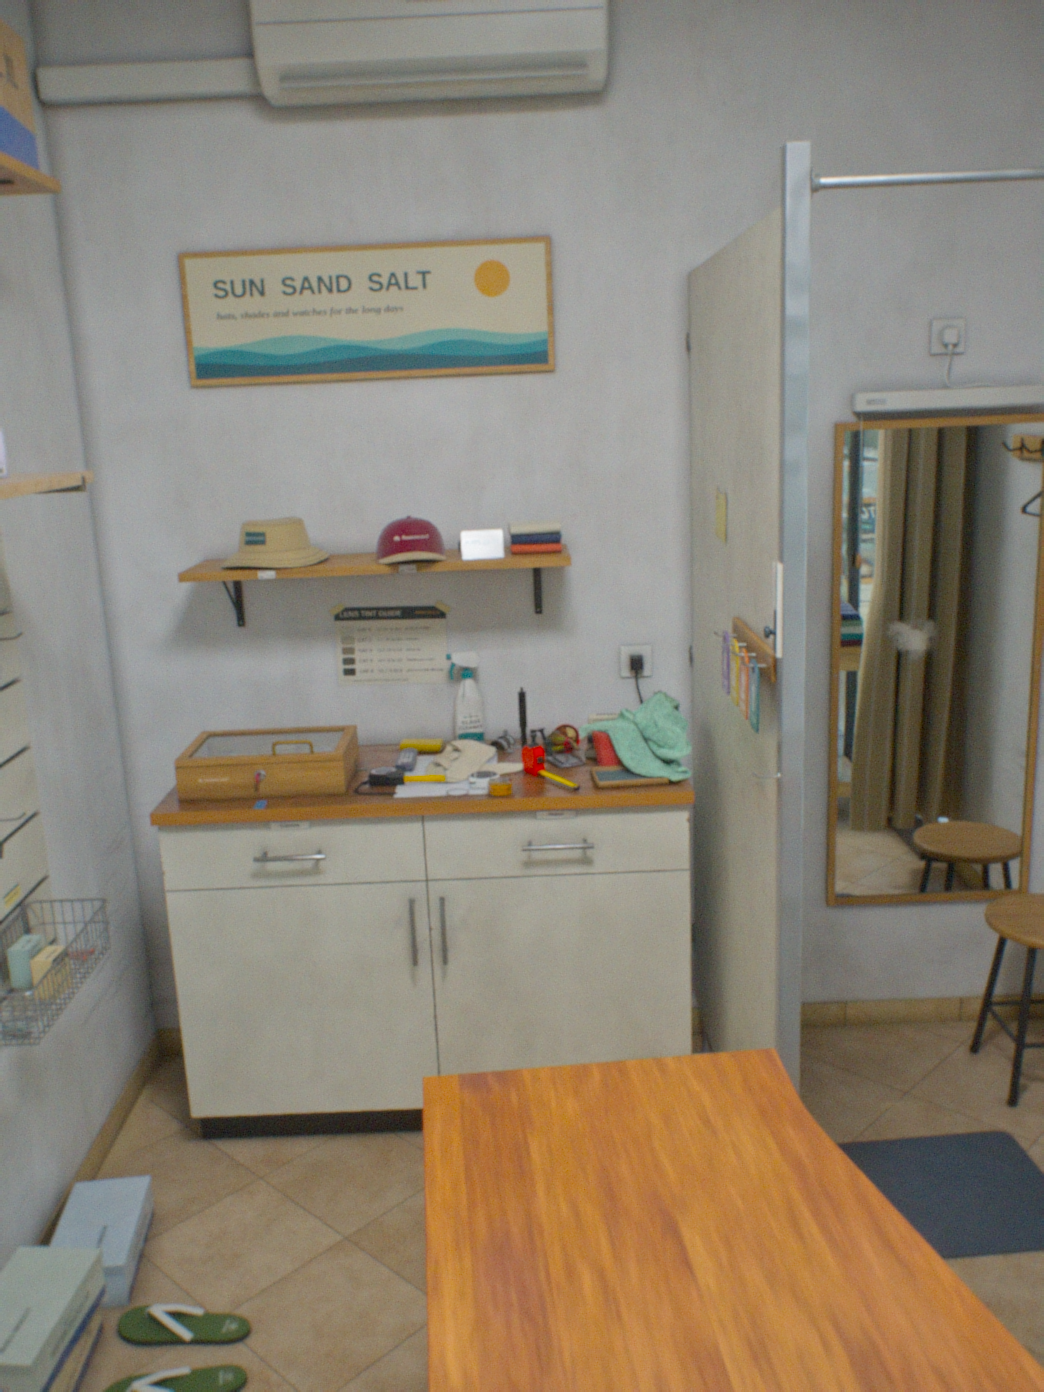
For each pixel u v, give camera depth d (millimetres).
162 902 3416
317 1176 2921
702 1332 1362
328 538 3179
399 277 3013
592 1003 2938
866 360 3077
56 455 2921
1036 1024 3464
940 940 3446
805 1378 1292
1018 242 3011
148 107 2937
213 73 2865
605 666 3260
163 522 3169
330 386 3090
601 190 2982
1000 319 3054
